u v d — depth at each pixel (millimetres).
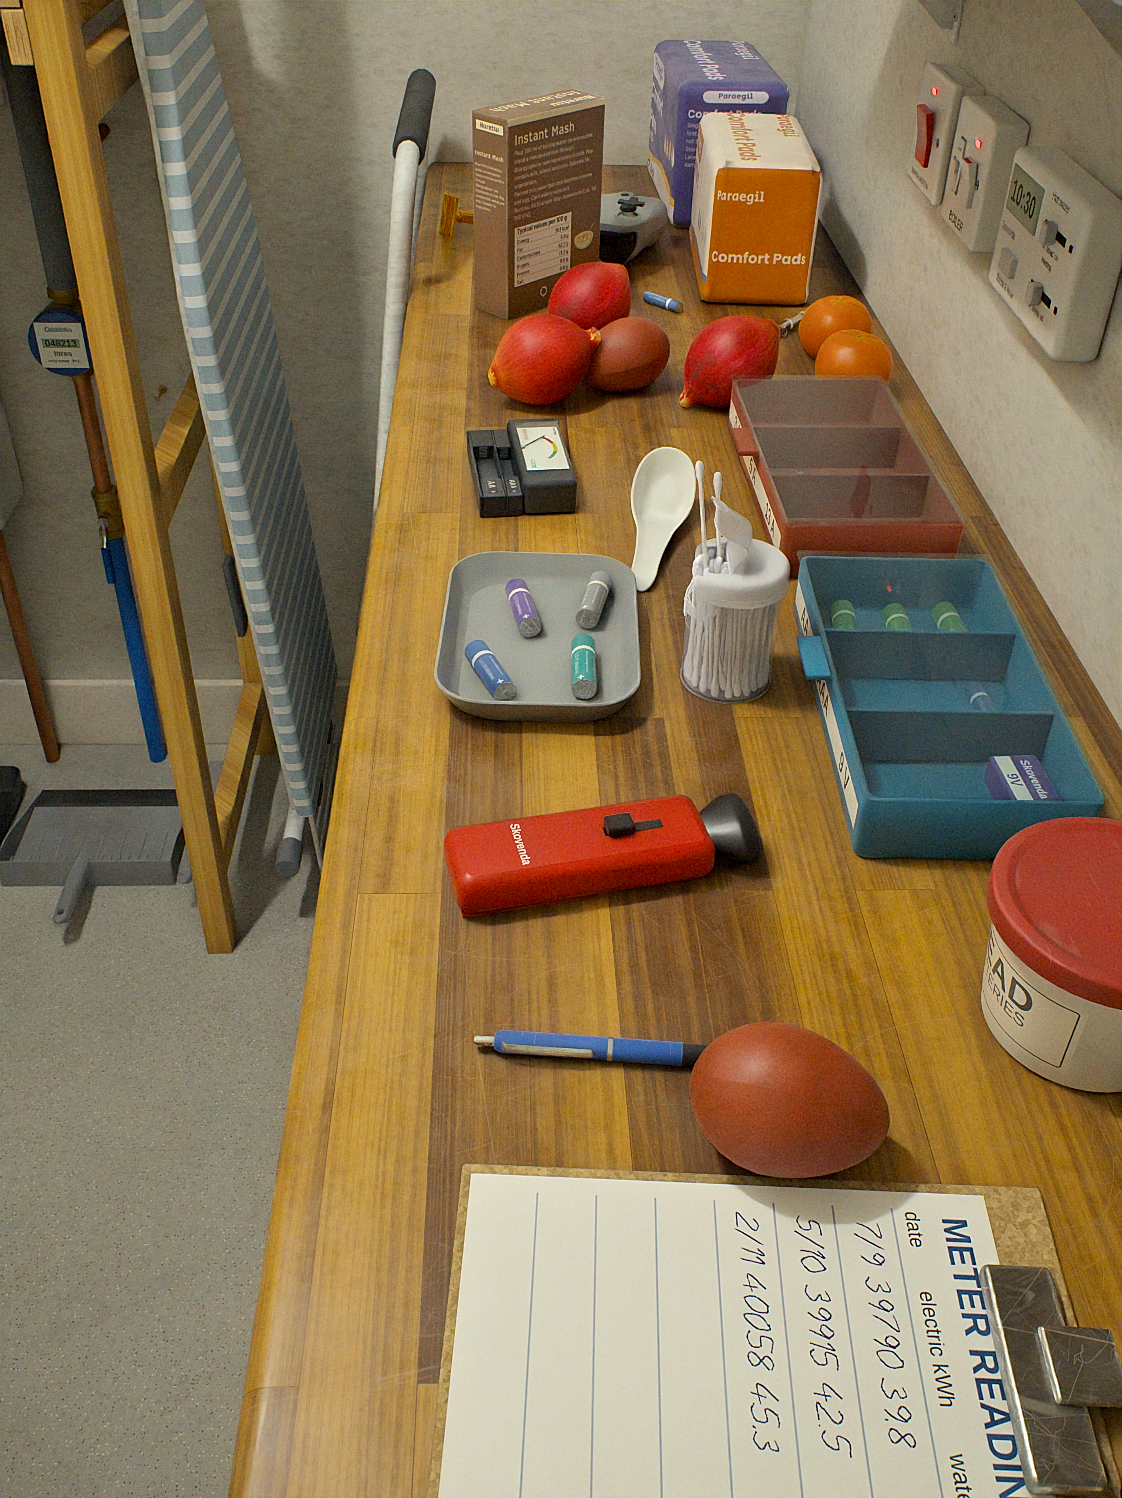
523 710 769
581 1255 513
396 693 802
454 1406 467
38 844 2011
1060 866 586
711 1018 612
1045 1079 590
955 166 992
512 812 720
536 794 732
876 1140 526
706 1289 504
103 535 1896
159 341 1819
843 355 1118
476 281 1280
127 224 1725
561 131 1218
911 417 1128
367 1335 491
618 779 744
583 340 1098
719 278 1303
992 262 915
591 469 1038
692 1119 569
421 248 1433
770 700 806
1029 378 929
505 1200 531
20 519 1972
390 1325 494
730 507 995
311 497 1968
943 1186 542
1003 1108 577
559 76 1639
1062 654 853
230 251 1509
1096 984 534
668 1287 504
